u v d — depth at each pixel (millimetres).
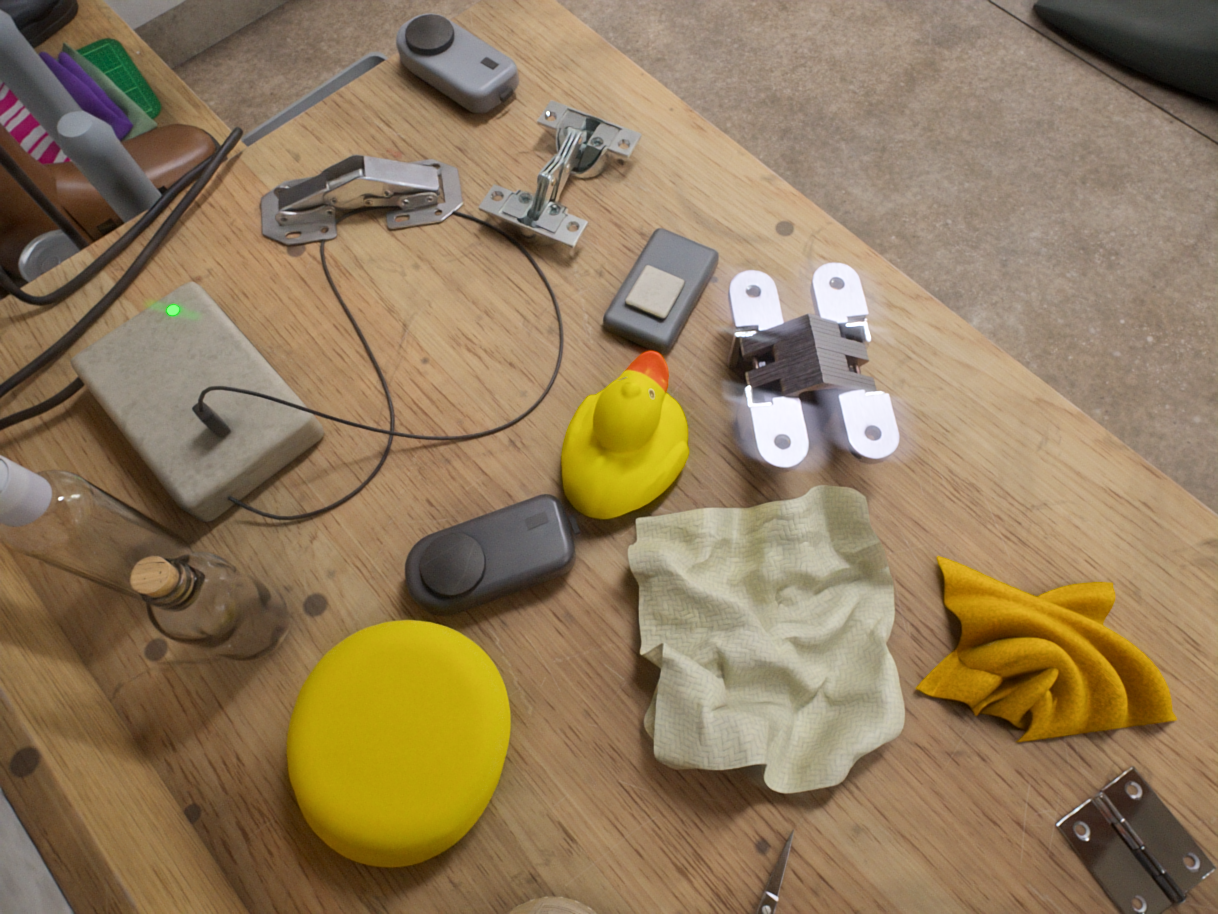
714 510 416
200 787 390
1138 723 392
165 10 1696
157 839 347
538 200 493
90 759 349
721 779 389
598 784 389
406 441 458
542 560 406
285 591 426
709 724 356
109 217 1008
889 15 1828
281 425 430
